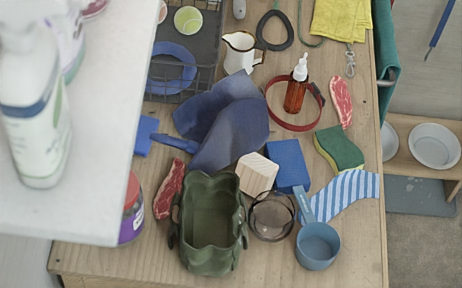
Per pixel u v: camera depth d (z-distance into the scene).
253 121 1.344
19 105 0.589
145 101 1.490
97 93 0.784
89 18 0.845
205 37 1.606
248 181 1.344
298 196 1.324
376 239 1.342
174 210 1.343
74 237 0.686
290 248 1.316
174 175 1.377
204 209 1.344
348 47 1.623
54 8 0.536
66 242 1.282
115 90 0.788
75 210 0.695
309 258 1.249
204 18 1.642
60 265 1.254
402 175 2.331
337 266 1.302
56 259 1.259
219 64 1.568
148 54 0.825
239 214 1.266
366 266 1.306
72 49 0.758
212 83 1.416
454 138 2.223
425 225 2.228
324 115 1.509
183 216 1.218
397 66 1.628
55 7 0.536
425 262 2.148
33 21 0.573
